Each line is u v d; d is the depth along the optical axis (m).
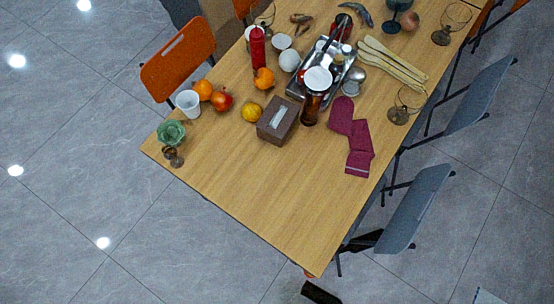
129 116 1.976
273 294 1.616
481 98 1.149
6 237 1.710
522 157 1.891
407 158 1.885
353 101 1.158
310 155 1.082
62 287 1.623
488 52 2.165
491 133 1.947
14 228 1.728
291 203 1.022
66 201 1.782
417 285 1.635
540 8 2.308
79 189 1.807
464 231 1.734
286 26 1.281
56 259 1.672
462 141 1.926
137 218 1.750
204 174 1.056
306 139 1.103
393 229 1.048
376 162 1.074
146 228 1.731
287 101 1.063
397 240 0.979
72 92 2.036
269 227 0.995
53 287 1.623
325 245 0.976
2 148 1.895
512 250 1.700
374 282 1.639
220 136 1.106
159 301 1.602
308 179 1.051
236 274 1.650
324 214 1.010
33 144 1.905
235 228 1.734
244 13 1.428
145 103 2.010
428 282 1.640
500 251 1.697
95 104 2.005
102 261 1.669
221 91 1.094
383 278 1.646
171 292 1.617
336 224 0.999
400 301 1.608
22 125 1.950
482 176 1.847
